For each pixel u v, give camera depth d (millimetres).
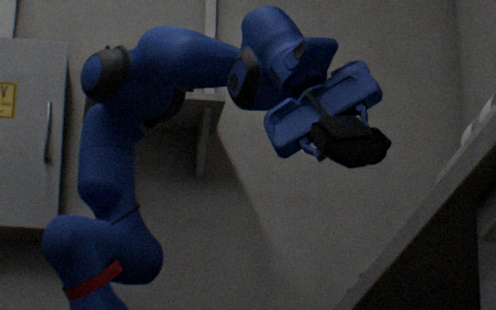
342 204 3411
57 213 3157
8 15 3394
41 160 3201
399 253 1676
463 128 3548
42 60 3302
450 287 1813
